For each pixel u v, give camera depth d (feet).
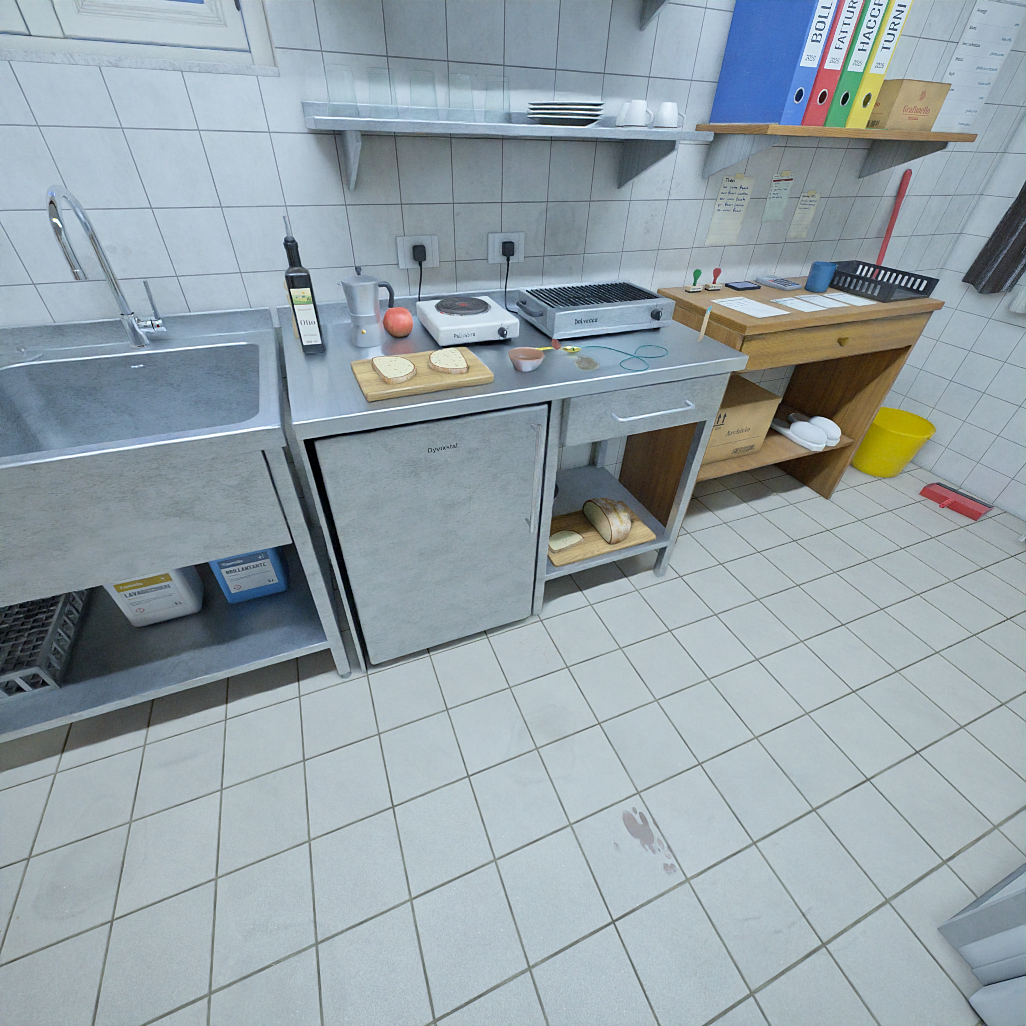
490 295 5.121
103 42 3.492
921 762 4.431
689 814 4.040
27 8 3.284
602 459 6.972
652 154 4.449
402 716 4.647
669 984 3.227
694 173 5.220
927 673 5.180
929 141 5.311
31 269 3.707
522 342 4.434
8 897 3.495
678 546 6.681
